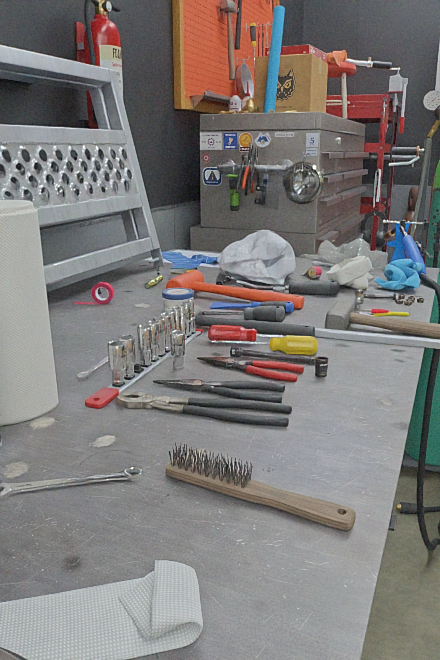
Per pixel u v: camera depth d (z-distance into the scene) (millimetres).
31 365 719
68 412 758
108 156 1493
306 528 524
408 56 3595
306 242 2209
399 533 1875
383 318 1089
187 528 524
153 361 925
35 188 1219
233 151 2217
